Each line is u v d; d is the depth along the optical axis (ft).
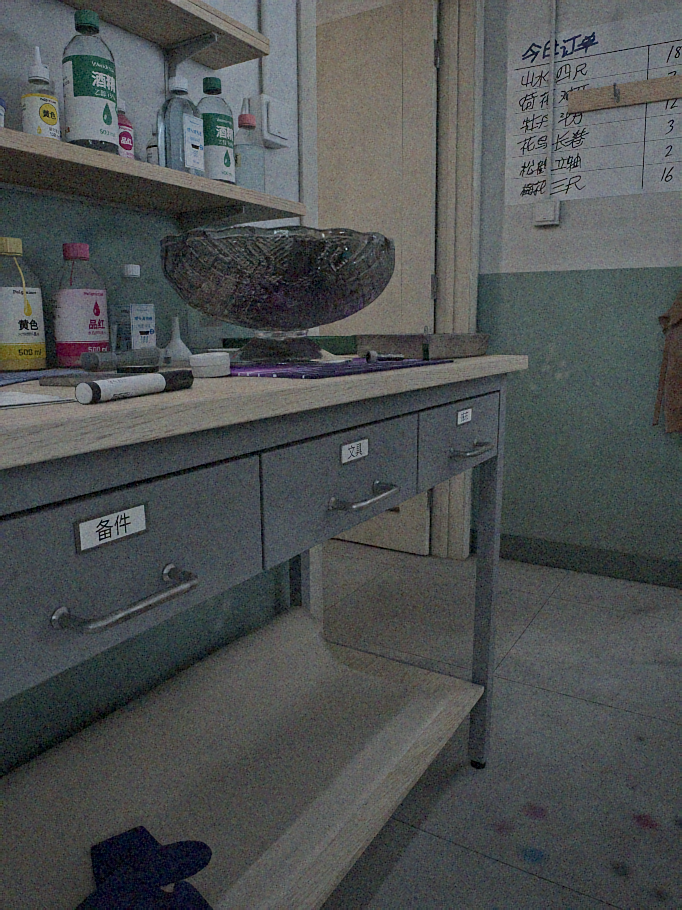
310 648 4.449
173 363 3.303
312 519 2.272
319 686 4.262
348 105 8.097
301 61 4.626
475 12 7.222
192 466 1.761
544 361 7.852
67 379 2.008
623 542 7.718
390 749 3.624
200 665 3.834
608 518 7.764
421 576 7.947
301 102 4.682
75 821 2.874
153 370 2.605
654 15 6.607
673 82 6.594
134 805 3.090
